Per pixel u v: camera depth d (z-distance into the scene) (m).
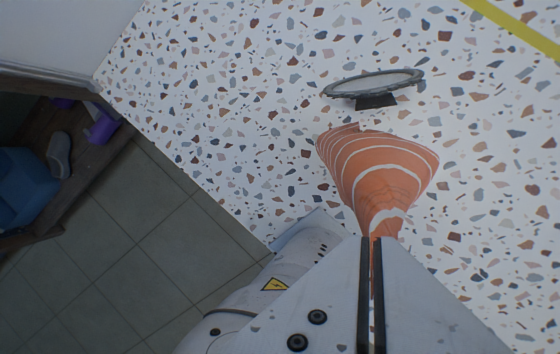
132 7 0.510
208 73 0.495
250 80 0.472
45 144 1.464
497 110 0.373
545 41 0.348
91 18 0.479
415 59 0.394
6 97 1.363
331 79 0.432
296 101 0.453
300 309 0.056
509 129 0.371
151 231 1.517
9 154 1.400
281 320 0.054
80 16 0.465
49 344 1.928
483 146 0.383
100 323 1.740
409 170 0.180
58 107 1.401
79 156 1.403
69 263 1.755
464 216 0.401
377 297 0.059
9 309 2.018
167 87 0.524
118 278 1.641
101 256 1.660
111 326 1.713
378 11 0.400
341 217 0.456
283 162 0.474
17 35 0.429
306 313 0.055
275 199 0.487
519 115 0.366
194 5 0.486
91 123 1.348
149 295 1.584
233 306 0.241
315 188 0.463
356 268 0.066
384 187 0.124
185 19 0.494
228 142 0.500
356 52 0.416
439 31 0.381
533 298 0.388
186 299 1.505
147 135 0.553
